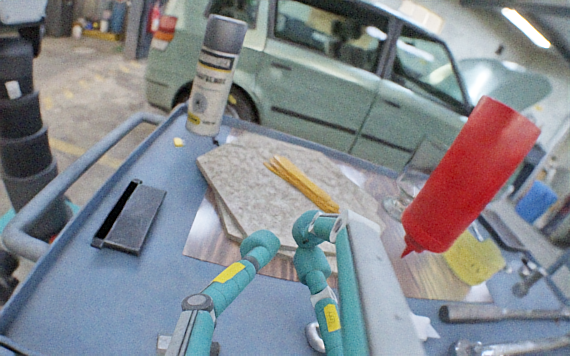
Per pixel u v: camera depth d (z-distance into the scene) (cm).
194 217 28.4
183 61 154.5
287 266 26.9
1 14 29.0
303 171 41.3
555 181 605.0
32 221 18.8
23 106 41.9
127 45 334.1
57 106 182.7
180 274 22.0
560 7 200.2
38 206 19.7
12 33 283.3
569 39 276.8
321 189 35.7
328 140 185.3
